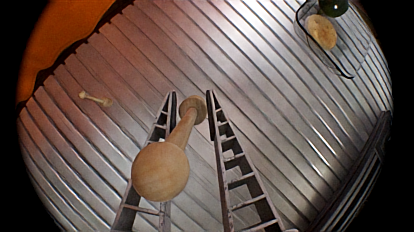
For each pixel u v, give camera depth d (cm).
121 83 36.2
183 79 38.0
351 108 44.4
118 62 36.4
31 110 32.7
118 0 45.8
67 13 27.0
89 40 35.8
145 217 35.6
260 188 6.5
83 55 35.4
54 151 32.9
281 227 5.4
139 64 37.0
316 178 40.7
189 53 38.7
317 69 43.1
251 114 39.5
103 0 33.7
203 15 41.2
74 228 31.9
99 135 34.6
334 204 38.8
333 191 42.0
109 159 34.5
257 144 39.2
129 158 36.3
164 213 5.9
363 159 41.2
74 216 32.2
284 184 39.3
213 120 8.9
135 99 36.3
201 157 37.3
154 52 37.6
